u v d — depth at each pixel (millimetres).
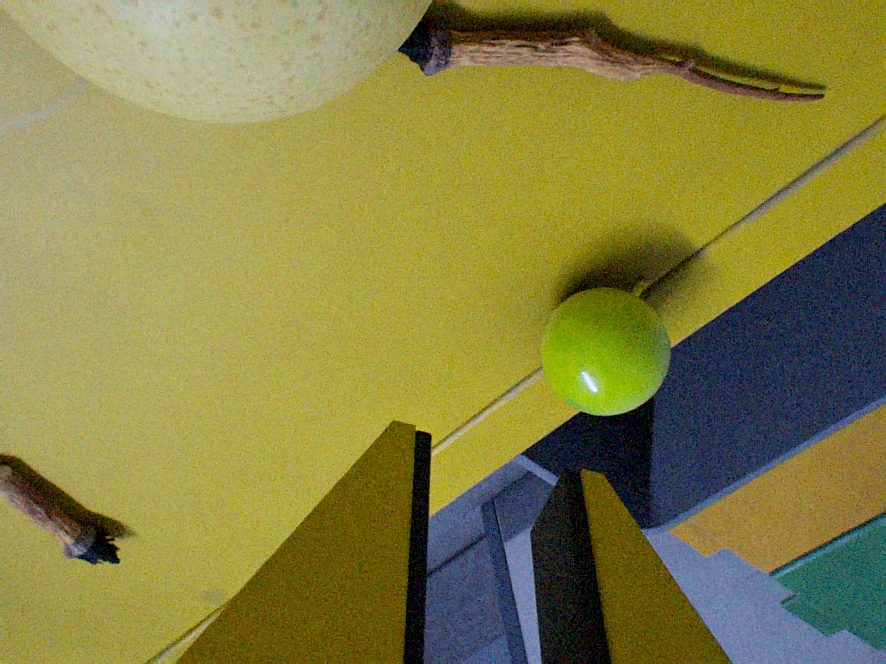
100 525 323
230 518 331
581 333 259
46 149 229
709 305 296
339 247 260
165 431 298
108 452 300
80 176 234
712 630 1515
